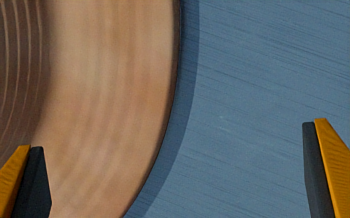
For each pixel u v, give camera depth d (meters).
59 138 0.314
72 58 0.295
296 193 0.302
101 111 0.302
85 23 0.286
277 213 0.309
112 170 0.315
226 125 0.297
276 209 0.308
